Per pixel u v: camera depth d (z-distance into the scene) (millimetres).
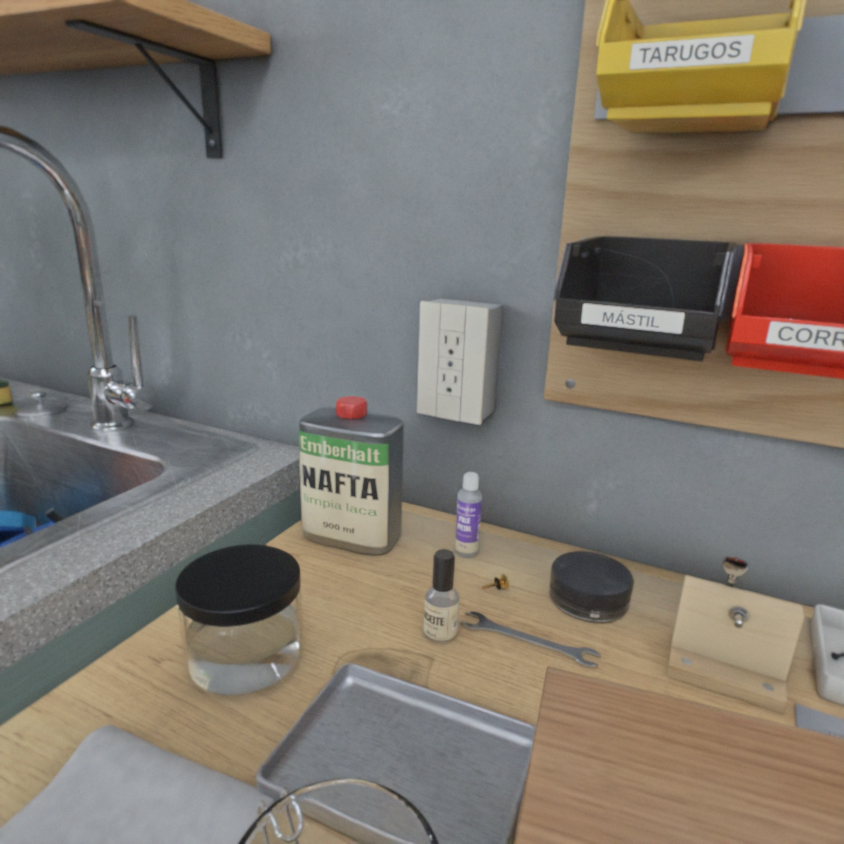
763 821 228
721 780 242
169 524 590
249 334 773
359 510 608
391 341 686
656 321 408
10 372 1021
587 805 232
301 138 662
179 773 366
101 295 770
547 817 228
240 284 756
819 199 467
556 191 564
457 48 566
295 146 668
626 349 449
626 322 416
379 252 660
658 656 497
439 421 688
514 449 658
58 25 568
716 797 236
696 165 495
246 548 485
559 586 543
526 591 575
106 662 470
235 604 417
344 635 508
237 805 348
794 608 448
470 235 611
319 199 674
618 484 618
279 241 713
